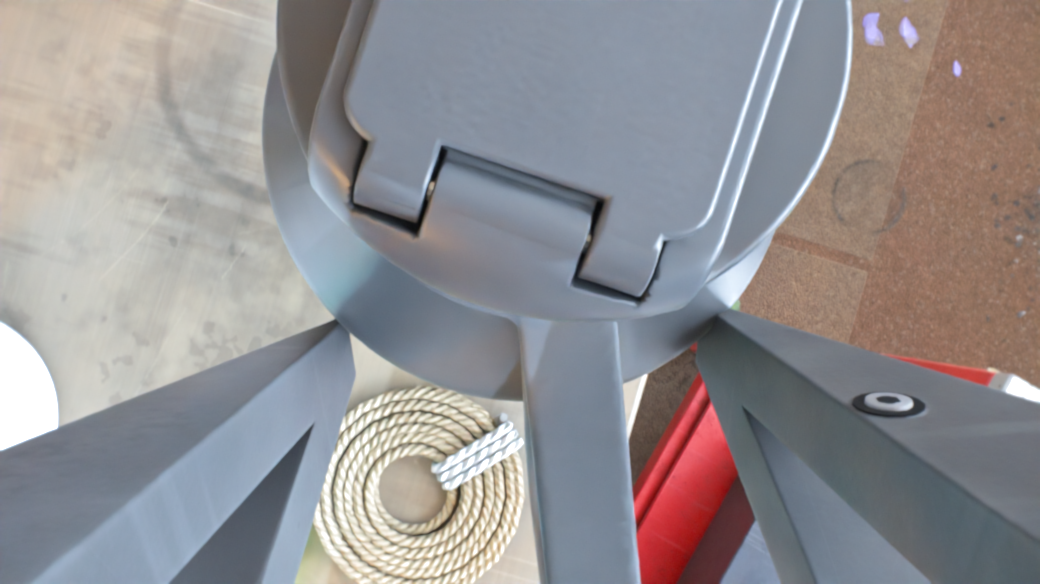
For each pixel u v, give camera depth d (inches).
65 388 11.59
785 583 3.80
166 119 11.71
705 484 37.68
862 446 2.95
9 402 10.32
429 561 11.49
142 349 11.65
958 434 2.74
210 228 11.71
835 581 3.47
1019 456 2.55
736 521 35.19
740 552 33.69
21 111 11.63
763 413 3.87
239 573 3.60
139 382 11.64
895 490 2.75
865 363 3.48
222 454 3.15
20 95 11.63
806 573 3.55
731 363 4.25
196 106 11.73
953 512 2.44
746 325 4.18
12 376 10.57
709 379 4.65
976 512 2.33
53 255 11.62
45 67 11.65
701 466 37.68
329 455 4.44
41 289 11.60
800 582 3.63
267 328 11.73
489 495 11.53
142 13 11.72
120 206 11.67
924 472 2.57
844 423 3.07
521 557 11.83
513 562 11.82
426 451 11.51
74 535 2.33
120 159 11.68
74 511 2.47
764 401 3.85
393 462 11.77
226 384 3.58
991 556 2.28
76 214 11.64
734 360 4.20
